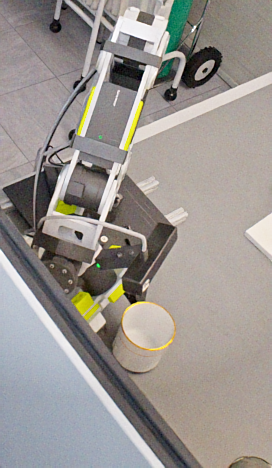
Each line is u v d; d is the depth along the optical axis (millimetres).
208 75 2849
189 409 1113
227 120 1631
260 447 1080
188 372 1162
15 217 1335
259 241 1377
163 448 424
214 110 1648
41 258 1015
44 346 487
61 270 1001
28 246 518
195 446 1067
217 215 1424
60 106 2612
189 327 1227
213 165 1522
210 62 2764
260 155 1568
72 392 473
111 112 1047
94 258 1088
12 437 611
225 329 1235
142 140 1539
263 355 1208
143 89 1042
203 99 2776
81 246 1013
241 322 1251
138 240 1314
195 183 1476
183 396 1128
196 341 1208
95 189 1039
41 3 3035
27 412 557
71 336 471
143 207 1372
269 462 1062
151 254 1032
